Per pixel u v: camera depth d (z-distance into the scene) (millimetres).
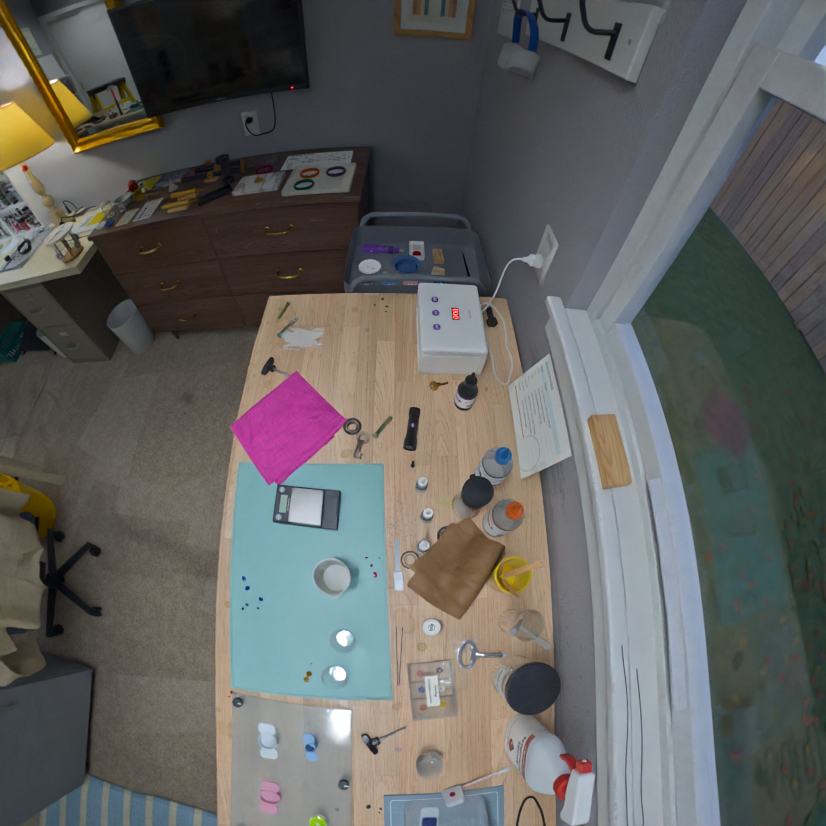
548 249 660
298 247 1249
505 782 411
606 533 430
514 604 590
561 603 572
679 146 306
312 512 635
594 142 434
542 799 389
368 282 1080
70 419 1458
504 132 863
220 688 467
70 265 1026
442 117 1185
